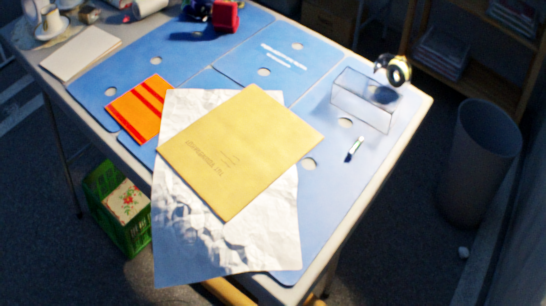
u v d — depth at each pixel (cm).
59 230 157.3
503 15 182.3
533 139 209.4
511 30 182.4
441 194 176.3
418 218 176.7
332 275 141.7
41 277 142.5
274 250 70.0
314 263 69.4
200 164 80.5
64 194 169.4
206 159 81.5
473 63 234.2
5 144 185.1
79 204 166.9
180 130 86.6
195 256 70.5
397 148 88.8
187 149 82.8
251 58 105.3
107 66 100.0
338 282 154.6
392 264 161.0
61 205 165.4
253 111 91.6
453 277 158.0
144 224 151.3
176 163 80.2
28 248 149.7
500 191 190.6
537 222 121.8
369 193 80.2
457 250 166.7
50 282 141.9
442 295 152.6
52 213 162.2
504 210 182.7
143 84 95.4
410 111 97.0
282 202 76.7
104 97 92.1
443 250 166.4
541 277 90.0
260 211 75.0
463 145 154.9
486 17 186.8
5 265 142.8
